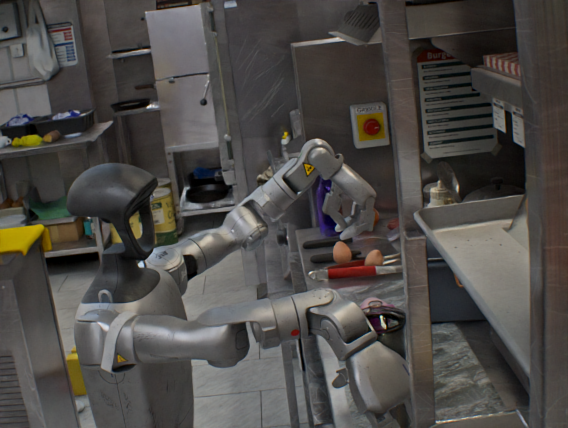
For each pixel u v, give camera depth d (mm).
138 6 6118
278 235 2523
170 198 5273
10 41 5342
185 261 1415
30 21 5320
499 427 873
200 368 3484
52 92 5436
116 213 1172
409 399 996
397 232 2015
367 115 2083
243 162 3904
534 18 364
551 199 383
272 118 3853
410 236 819
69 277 4990
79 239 5114
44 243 2830
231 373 3394
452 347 1374
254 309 1049
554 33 365
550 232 387
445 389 1233
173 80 5316
